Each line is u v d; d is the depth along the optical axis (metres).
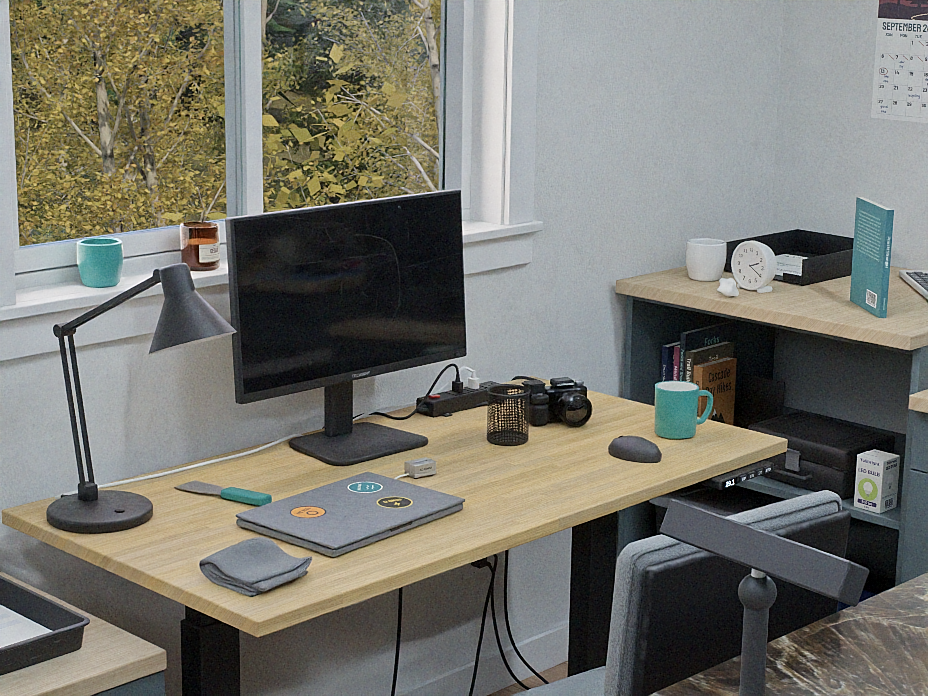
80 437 3.043
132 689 2.531
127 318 3.055
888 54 4.159
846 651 2.330
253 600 2.512
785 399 4.511
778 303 3.793
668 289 3.920
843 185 4.302
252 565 2.583
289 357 3.102
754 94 4.319
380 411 3.565
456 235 3.353
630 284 3.986
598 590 3.505
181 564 2.648
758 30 4.286
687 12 4.070
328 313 3.153
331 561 2.670
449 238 3.341
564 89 3.805
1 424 2.923
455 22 3.692
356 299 3.196
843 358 4.370
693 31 4.099
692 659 2.383
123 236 3.150
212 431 3.255
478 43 3.694
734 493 4.160
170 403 3.173
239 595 2.530
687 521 1.304
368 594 2.587
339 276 3.162
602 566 3.501
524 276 3.815
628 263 4.072
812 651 2.328
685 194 4.185
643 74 3.992
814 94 4.319
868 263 3.719
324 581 2.589
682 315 4.196
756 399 4.159
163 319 2.602
